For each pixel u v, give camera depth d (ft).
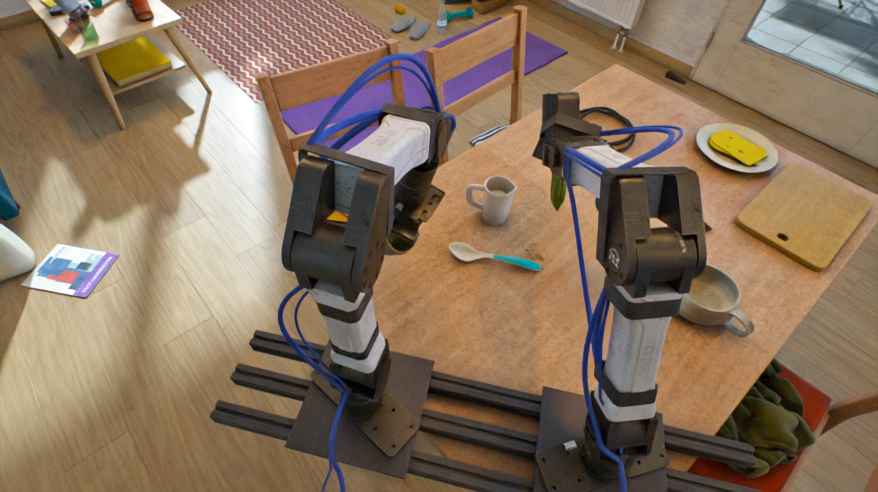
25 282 6.046
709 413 2.671
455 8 10.828
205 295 5.979
